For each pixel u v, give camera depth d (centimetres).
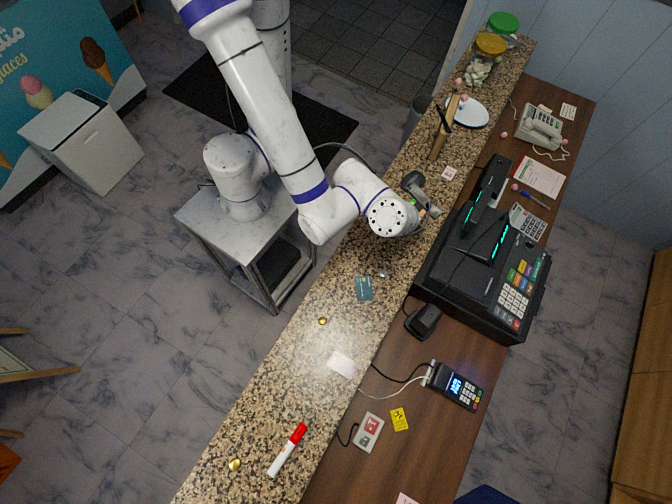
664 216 203.9
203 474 82.9
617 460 165.1
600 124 180.6
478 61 131.9
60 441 164.6
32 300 190.6
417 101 217.0
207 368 181.4
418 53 291.7
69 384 174.7
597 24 148.2
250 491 82.0
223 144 101.8
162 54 274.2
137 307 192.3
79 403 171.5
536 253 113.3
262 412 89.0
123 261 202.7
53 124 182.4
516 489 167.0
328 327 98.8
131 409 171.7
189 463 163.9
